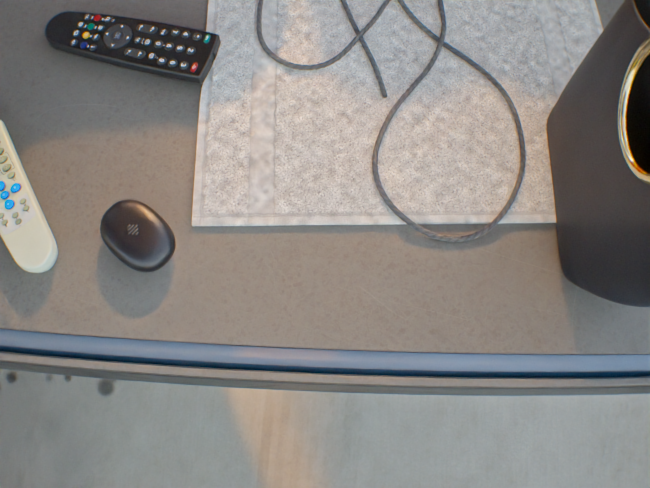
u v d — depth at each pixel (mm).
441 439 1320
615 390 540
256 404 1346
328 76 613
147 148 593
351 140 591
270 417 1337
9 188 557
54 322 539
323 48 624
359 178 578
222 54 622
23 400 1343
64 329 537
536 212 567
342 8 641
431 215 567
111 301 546
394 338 535
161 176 584
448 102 604
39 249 538
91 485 1285
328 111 601
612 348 530
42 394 1348
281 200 571
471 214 567
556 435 1318
